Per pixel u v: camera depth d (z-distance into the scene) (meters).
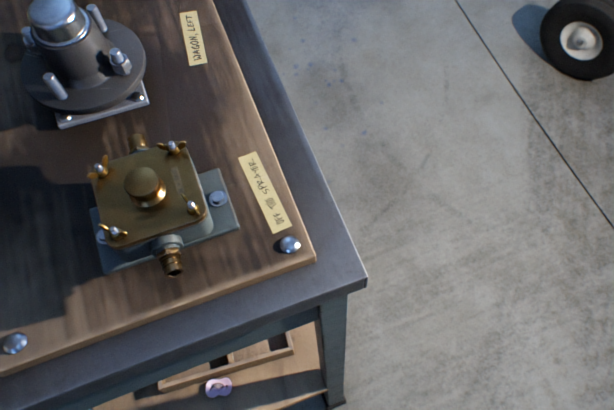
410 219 1.573
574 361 1.388
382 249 1.535
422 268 1.506
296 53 1.861
